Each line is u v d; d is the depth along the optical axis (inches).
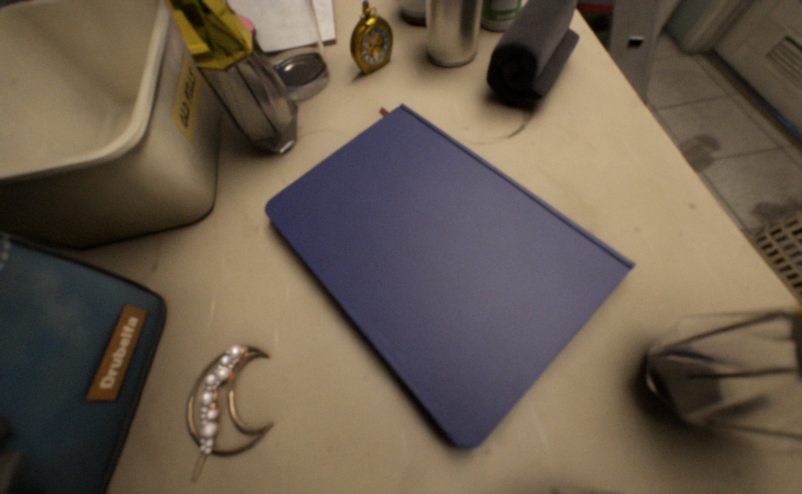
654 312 7.64
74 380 6.58
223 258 9.62
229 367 7.93
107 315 7.24
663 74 57.89
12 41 10.62
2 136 9.55
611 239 8.58
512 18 12.72
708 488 6.19
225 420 7.57
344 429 7.22
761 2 51.23
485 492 6.45
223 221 10.26
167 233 10.28
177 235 10.20
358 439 7.10
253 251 9.62
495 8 12.41
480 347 7.07
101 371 6.98
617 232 8.66
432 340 7.25
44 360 6.15
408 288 7.86
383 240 8.54
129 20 11.12
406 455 6.87
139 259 9.94
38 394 6.01
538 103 11.13
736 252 8.09
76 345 6.67
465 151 9.66
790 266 38.12
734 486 6.18
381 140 10.19
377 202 9.12
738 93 54.12
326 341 8.16
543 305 7.33
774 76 50.78
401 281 7.96
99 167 7.40
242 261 9.50
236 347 8.00
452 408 6.59
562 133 10.41
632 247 8.42
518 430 6.86
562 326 7.08
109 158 7.10
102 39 11.42
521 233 8.21
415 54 13.11
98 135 12.32
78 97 12.07
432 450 6.86
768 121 50.83
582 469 6.46
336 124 11.72
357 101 12.17
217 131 11.75
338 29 14.55
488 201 8.74
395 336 7.37
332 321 8.38
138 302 8.01
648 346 7.33
